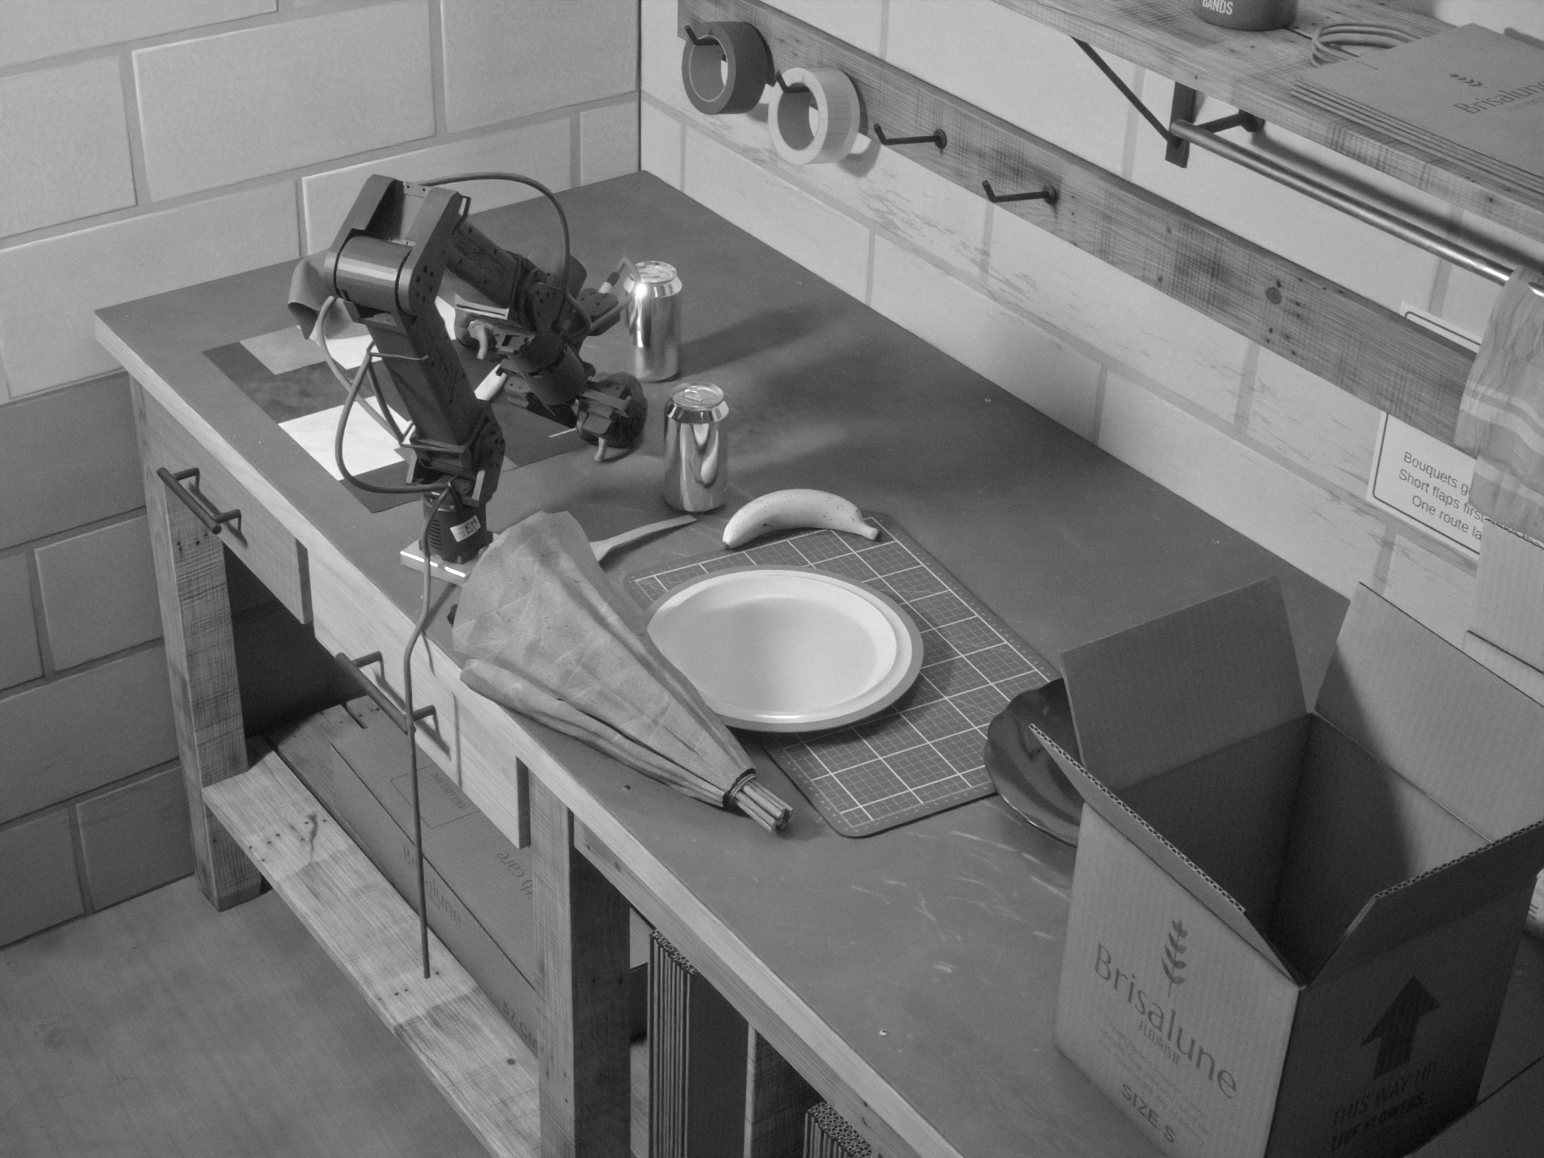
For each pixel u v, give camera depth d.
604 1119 2.329
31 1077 2.885
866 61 2.607
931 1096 1.680
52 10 2.530
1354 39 1.917
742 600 2.203
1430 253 2.052
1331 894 1.741
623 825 1.934
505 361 2.416
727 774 1.929
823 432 2.508
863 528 2.313
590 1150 2.339
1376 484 2.184
